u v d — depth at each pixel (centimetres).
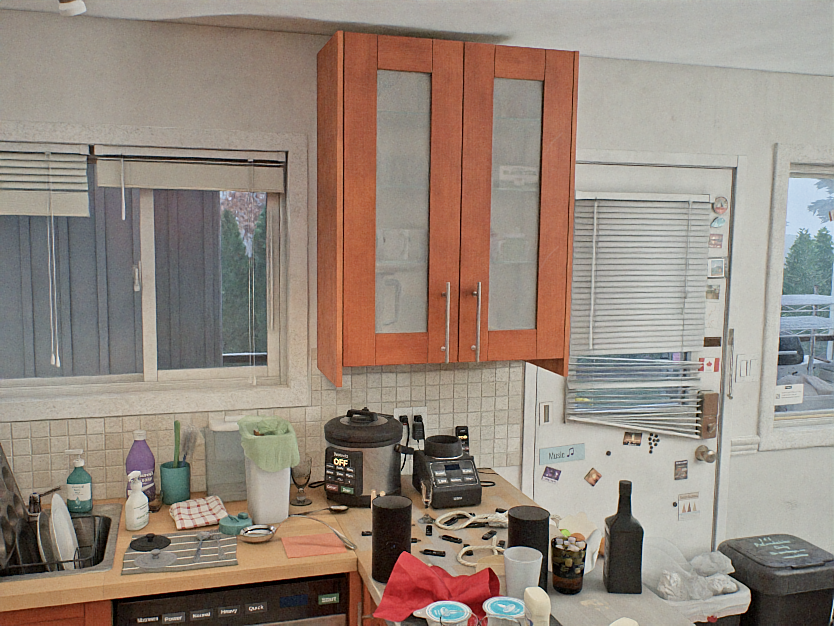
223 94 254.8
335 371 242.0
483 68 243.3
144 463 250.6
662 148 302.6
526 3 221.0
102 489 256.7
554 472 304.1
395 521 196.4
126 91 246.5
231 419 257.5
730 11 226.5
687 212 304.8
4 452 247.1
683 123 304.0
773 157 317.4
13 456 248.2
